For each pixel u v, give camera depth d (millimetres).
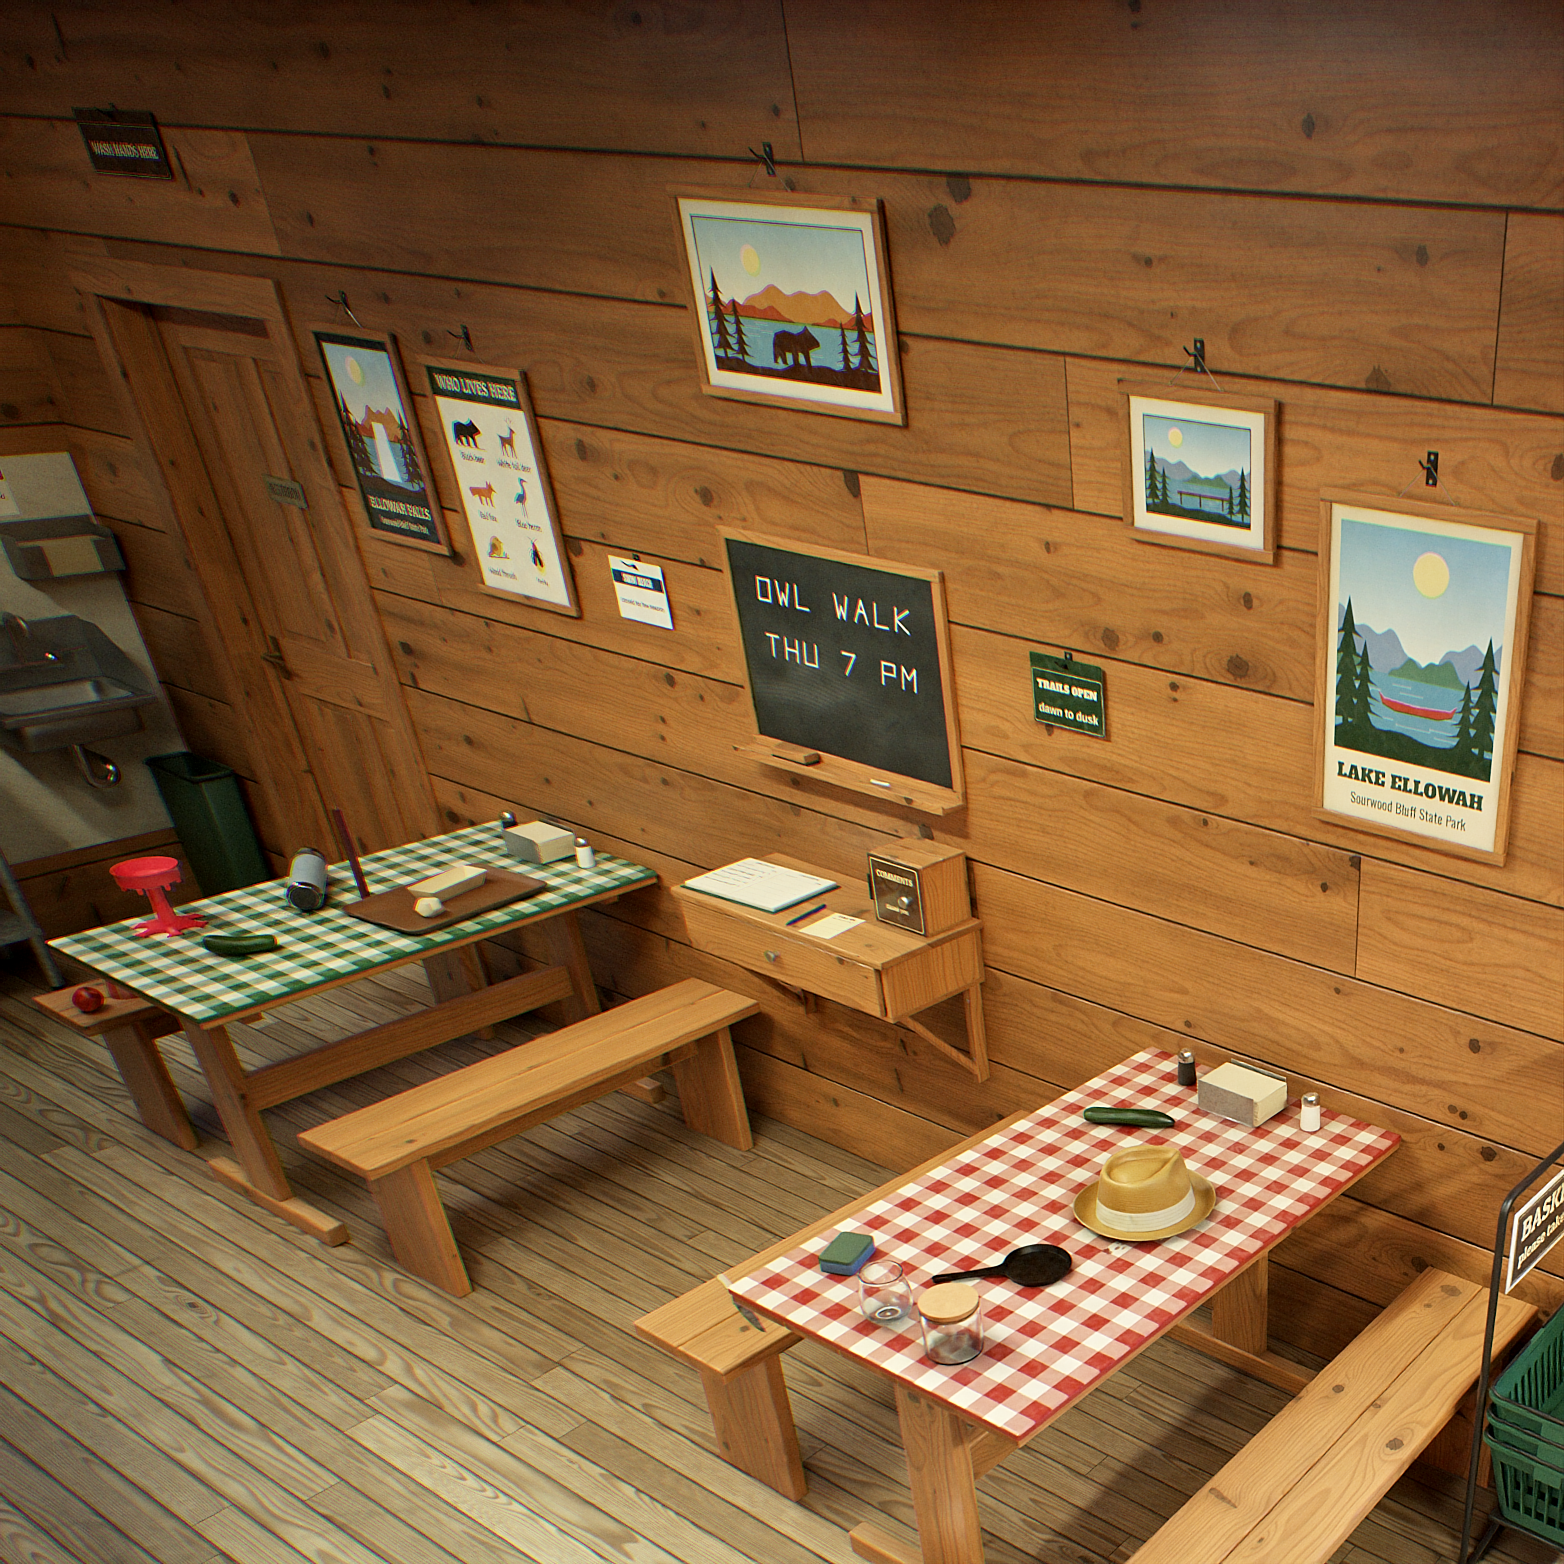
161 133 4025
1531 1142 3191
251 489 4802
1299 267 2588
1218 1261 2916
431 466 4080
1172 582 3018
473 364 3774
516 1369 3656
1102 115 2647
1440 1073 3234
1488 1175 3294
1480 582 2664
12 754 5151
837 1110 4480
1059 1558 3244
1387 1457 2907
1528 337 2444
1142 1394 3699
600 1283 3952
